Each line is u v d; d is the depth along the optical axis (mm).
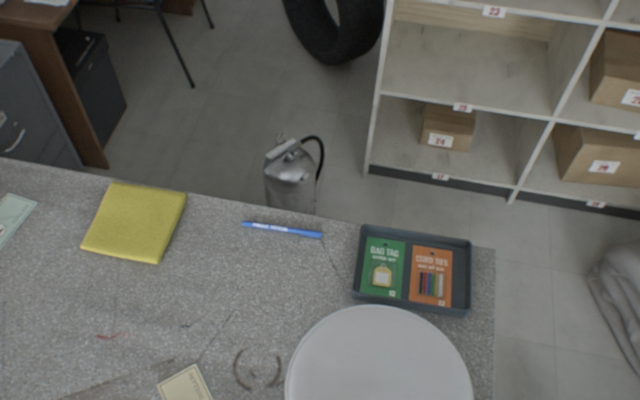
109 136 2413
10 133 1735
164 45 2790
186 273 983
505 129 2323
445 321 937
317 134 2453
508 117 2364
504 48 2043
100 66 2237
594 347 1900
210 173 2318
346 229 1041
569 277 2056
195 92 2597
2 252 1003
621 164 2052
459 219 2200
